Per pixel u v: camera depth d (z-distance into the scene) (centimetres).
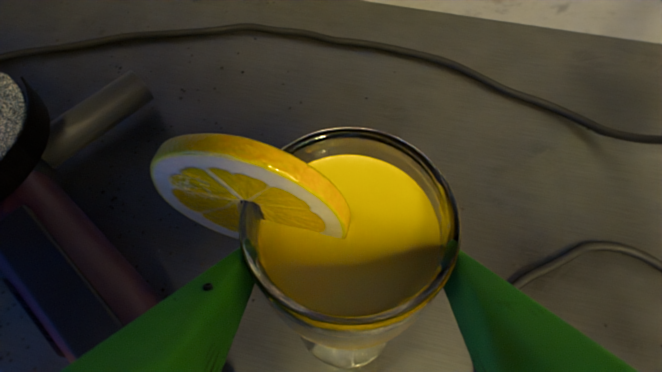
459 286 12.7
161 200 33.3
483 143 35.4
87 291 22.2
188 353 9.0
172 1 44.9
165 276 30.3
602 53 40.2
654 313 28.5
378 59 40.4
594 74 38.9
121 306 23.9
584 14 40.0
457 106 37.4
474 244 31.1
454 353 27.5
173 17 43.7
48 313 21.8
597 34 41.4
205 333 10.0
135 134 36.5
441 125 36.4
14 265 23.3
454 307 13.3
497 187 33.4
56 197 28.6
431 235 15.1
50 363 27.6
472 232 31.5
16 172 25.7
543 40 41.2
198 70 40.0
